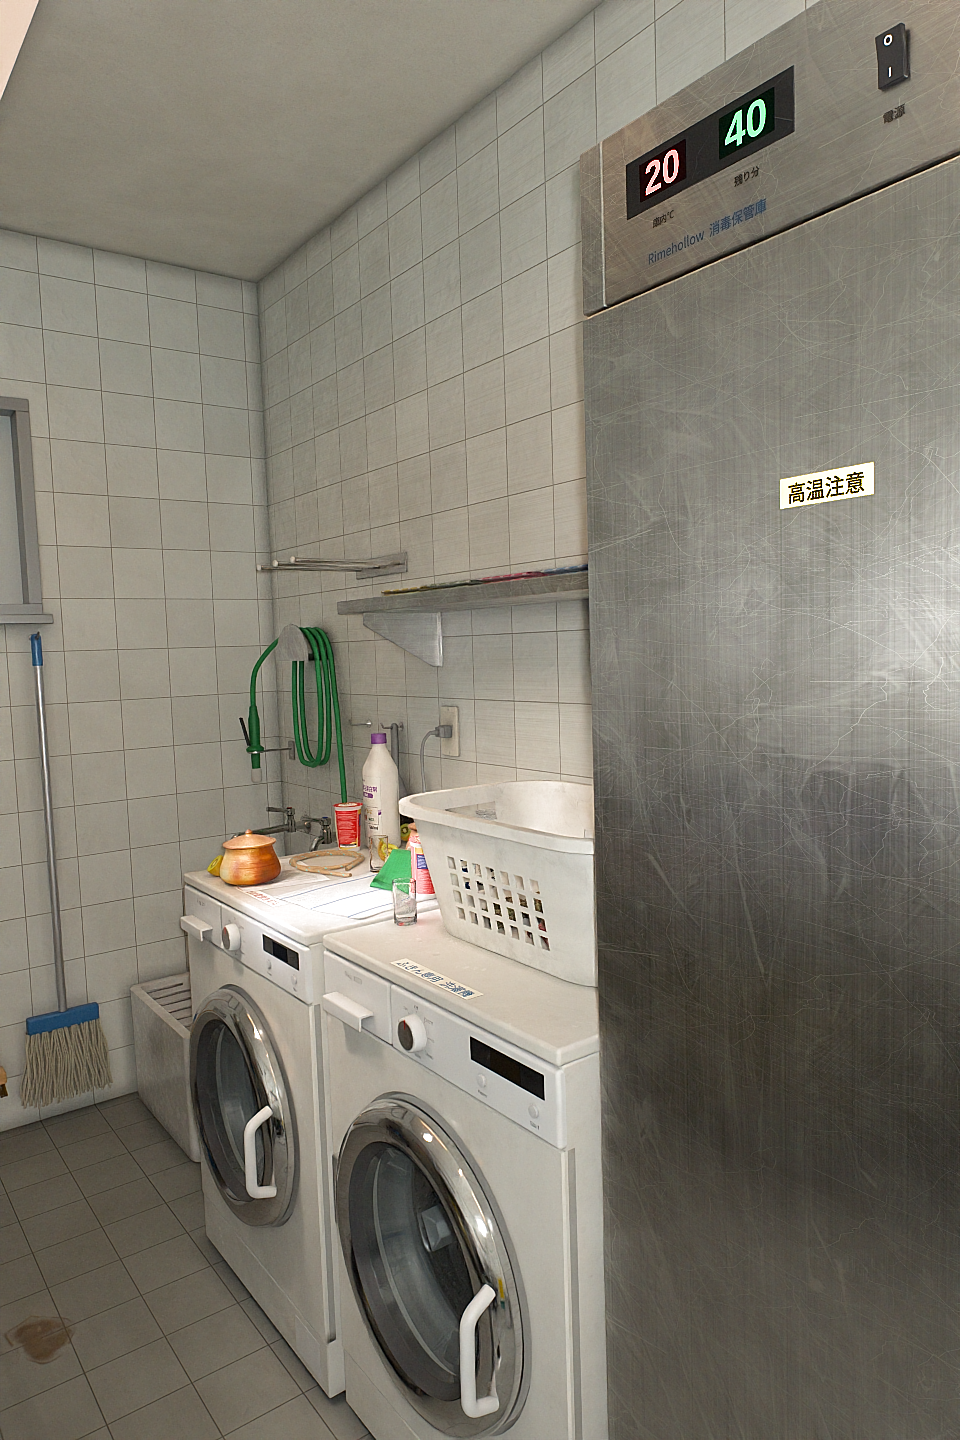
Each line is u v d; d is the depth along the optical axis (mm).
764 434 854
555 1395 1157
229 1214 1995
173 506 2880
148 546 2840
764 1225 919
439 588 2059
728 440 886
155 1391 1707
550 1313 1153
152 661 2862
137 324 2793
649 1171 1042
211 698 2977
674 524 946
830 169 787
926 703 751
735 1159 943
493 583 1741
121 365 2771
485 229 2062
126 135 2131
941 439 726
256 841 1937
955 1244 764
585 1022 1181
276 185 2381
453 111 2079
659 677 977
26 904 2682
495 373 2070
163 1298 1954
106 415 2753
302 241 2711
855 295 774
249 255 2794
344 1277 1613
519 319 1993
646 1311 1063
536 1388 1188
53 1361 1788
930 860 758
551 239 1896
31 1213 2270
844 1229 847
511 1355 1181
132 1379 1737
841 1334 858
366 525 2563
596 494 1032
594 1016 1199
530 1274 1181
